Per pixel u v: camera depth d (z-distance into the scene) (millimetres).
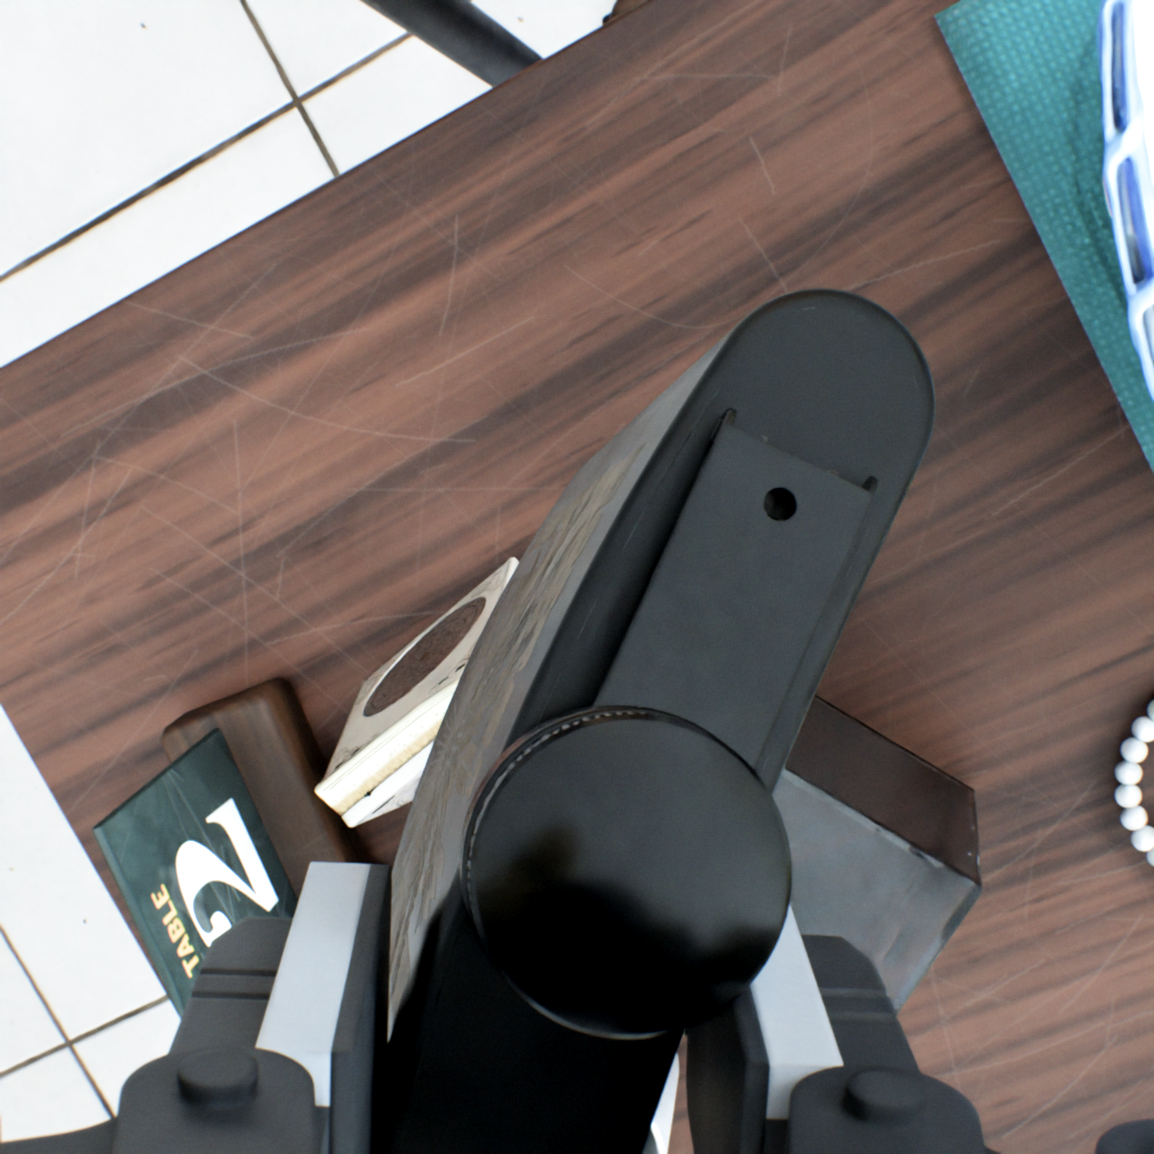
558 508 258
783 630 147
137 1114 117
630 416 543
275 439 562
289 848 566
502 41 734
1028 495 529
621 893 134
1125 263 402
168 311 559
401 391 552
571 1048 150
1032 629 537
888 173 516
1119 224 400
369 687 557
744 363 153
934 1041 570
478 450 552
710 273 530
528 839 134
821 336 154
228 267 553
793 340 154
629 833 134
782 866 137
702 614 146
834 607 153
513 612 223
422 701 494
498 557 559
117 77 1311
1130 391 517
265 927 157
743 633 147
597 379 542
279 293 552
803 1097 123
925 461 532
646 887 134
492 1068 150
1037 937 557
